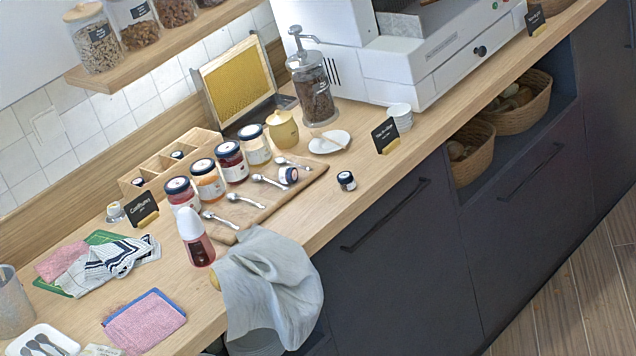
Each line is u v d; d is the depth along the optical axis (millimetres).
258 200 2280
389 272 2385
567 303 2989
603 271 3073
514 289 2864
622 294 2955
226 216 2256
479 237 2660
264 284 2027
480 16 2551
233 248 2095
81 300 2148
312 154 2448
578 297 3001
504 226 2747
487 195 2646
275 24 2823
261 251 2058
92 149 2447
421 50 2395
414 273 2466
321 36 2562
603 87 3014
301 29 2462
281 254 2069
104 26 2213
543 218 2905
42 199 2355
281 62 2855
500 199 2672
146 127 2541
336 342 2287
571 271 3118
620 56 3056
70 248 2356
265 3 2777
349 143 2444
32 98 2293
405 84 2429
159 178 2434
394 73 2431
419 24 2379
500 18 2634
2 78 2231
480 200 2625
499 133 2826
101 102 2437
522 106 2901
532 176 2729
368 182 2248
